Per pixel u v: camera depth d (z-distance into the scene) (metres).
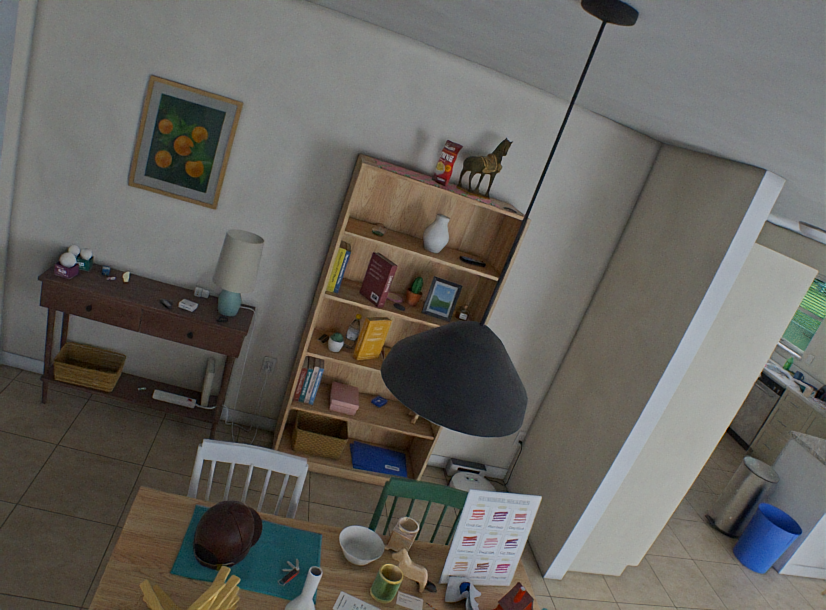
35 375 3.166
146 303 2.800
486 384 1.144
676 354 2.634
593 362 3.285
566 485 3.197
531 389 3.691
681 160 2.935
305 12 2.653
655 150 3.160
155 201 2.914
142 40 2.595
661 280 2.868
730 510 4.174
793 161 1.814
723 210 2.536
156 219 2.952
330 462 3.336
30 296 3.013
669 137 2.722
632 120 2.674
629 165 3.177
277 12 2.635
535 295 3.426
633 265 3.145
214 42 2.649
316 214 3.063
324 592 1.654
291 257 3.139
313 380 3.144
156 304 2.829
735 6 0.752
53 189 2.809
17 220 2.841
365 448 3.564
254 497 2.964
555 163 3.120
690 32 0.956
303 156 2.932
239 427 3.472
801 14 0.685
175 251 3.035
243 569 1.623
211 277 3.121
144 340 3.212
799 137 1.411
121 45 2.589
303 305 3.259
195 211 2.966
